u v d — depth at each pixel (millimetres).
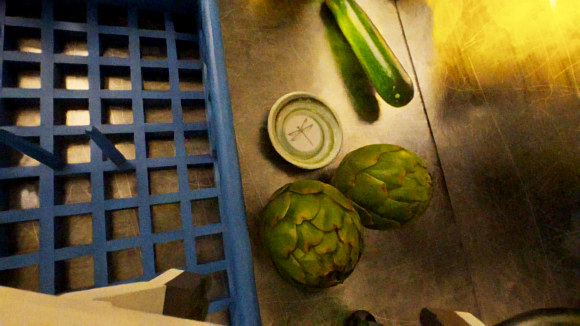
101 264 215
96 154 232
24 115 232
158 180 260
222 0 334
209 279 93
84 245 214
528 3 289
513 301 329
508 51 311
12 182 219
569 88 265
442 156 404
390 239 344
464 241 383
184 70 283
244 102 313
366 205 256
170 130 260
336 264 203
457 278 371
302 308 282
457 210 389
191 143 280
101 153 233
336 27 396
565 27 263
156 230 249
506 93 317
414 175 248
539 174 294
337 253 203
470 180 367
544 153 288
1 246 201
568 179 272
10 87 230
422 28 416
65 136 230
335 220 208
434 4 393
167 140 272
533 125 295
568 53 263
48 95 229
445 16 379
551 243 289
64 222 225
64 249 209
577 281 271
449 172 396
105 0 258
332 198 227
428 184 257
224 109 197
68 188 232
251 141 305
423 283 347
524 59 298
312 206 213
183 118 283
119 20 281
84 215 232
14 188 218
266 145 311
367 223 269
